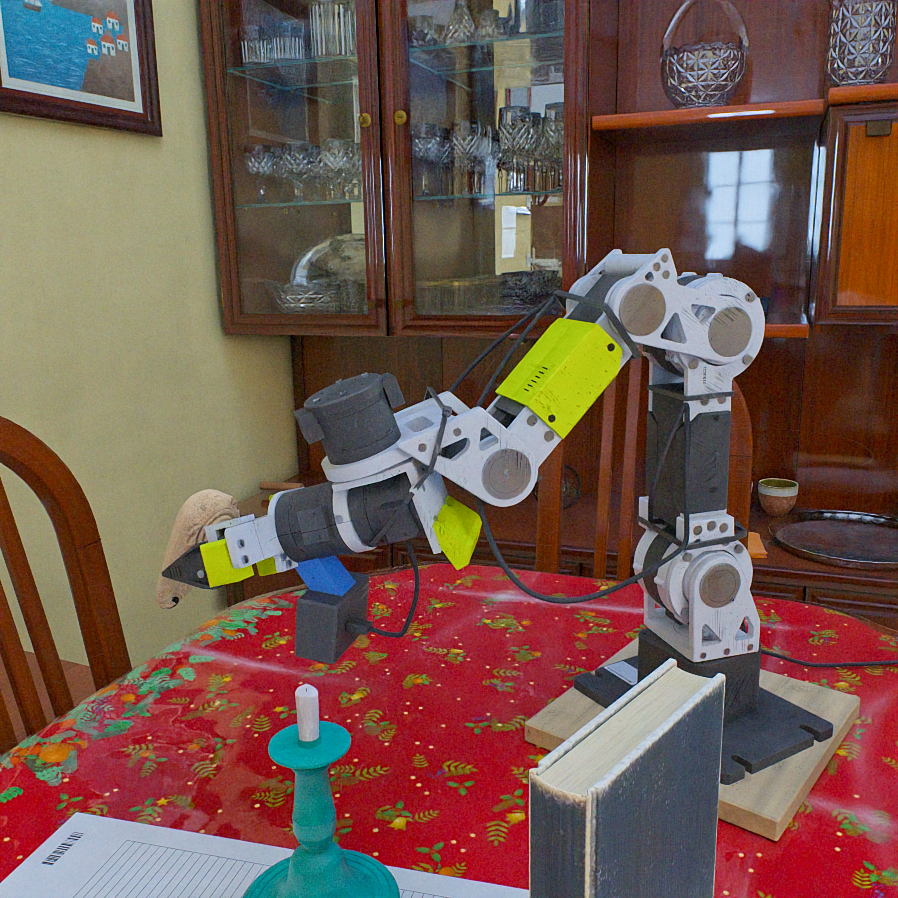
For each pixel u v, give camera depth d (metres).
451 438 0.583
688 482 0.645
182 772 0.702
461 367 2.315
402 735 0.748
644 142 2.003
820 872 0.575
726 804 0.622
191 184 2.051
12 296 1.621
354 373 2.431
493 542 0.589
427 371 2.352
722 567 0.671
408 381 2.378
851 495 2.042
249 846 0.611
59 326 1.726
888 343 1.946
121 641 0.985
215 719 0.780
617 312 0.601
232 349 2.237
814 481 2.064
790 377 2.033
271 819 0.641
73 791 0.679
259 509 2.171
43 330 1.691
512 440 0.597
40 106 1.629
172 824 0.638
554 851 0.351
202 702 0.811
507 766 0.700
